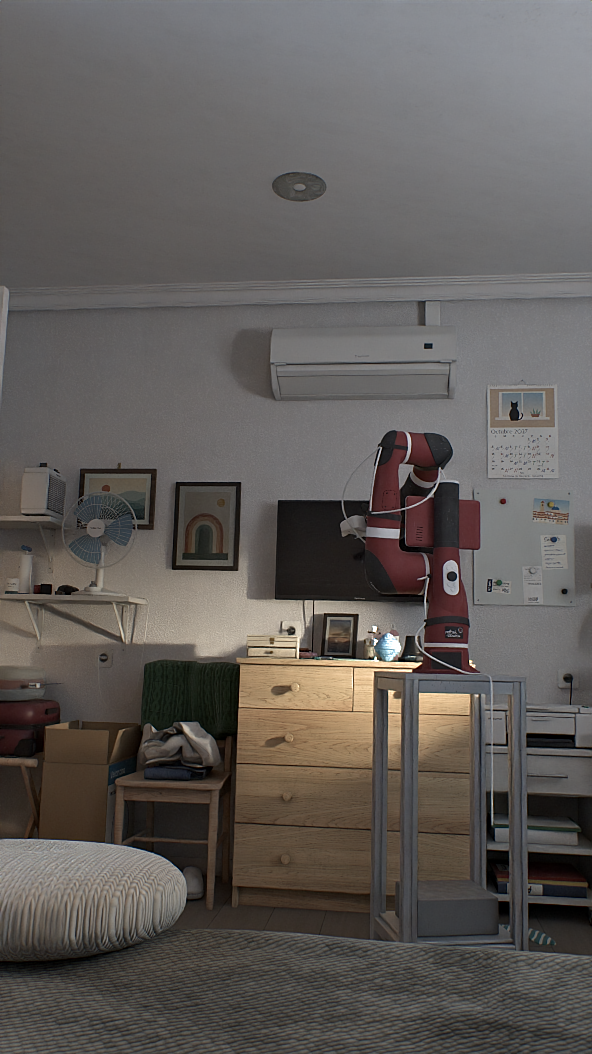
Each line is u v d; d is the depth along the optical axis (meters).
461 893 2.554
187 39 2.371
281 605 3.797
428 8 2.234
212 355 4.005
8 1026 0.771
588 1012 0.835
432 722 3.205
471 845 2.786
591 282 3.763
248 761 3.265
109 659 3.846
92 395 4.048
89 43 2.397
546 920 3.155
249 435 3.928
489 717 3.234
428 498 2.770
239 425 3.940
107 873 0.960
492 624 3.676
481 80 2.506
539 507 3.712
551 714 3.208
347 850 3.175
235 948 0.980
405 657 3.389
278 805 3.228
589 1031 0.792
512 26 2.290
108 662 3.845
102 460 3.996
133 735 3.615
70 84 2.574
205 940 1.001
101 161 2.975
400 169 2.974
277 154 2.905
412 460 2.743
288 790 3.232
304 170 2.996
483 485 3.767
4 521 3.768
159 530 3.914
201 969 0.918
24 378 4.103
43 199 3.237
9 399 4.096
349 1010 0.824
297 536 3.741
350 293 3.899
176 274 3.849
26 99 2.650
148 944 0.988
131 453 3.984
